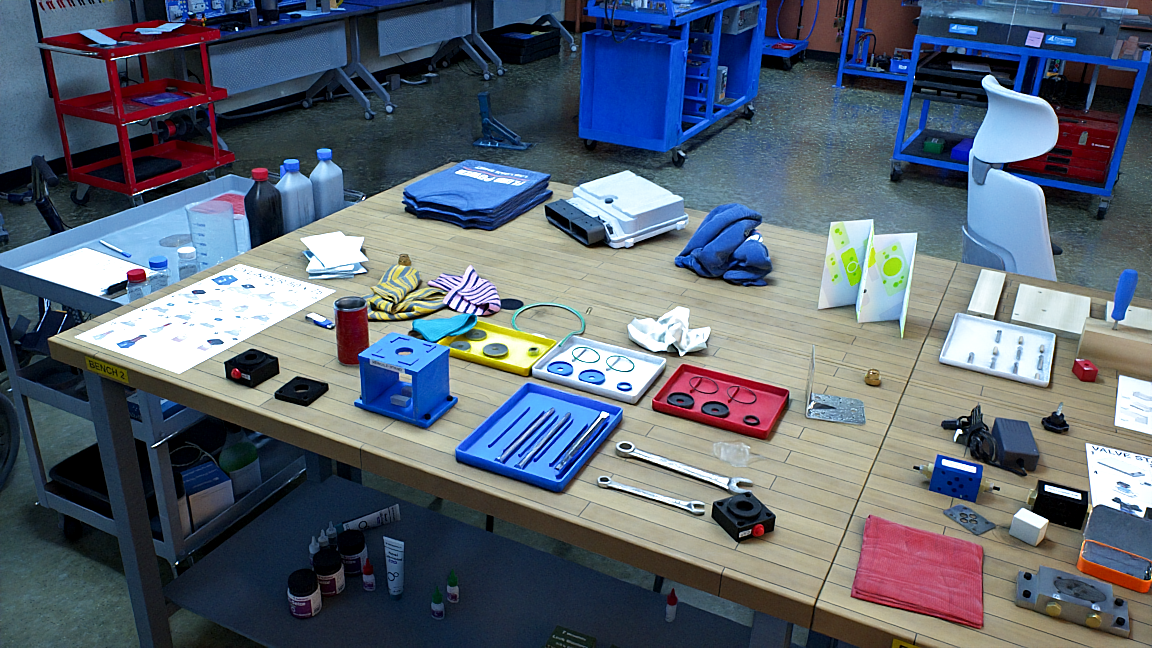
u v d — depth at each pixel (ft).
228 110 21.344
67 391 8.181
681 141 20.164
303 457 9.205
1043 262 8.462
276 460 9.390
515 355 6.198
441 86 25.801
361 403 5.558
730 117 24.051
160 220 9.007
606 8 18.109
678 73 19.148
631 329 6.448
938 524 4.814
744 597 4.420
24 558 8.673
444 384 5.598
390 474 5.187
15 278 7.519
